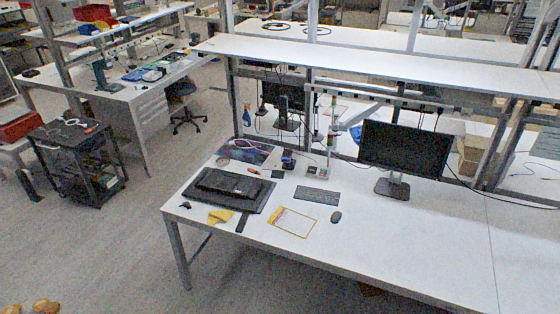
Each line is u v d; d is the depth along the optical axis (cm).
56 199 330.9
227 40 212.6
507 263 171.9
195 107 491.6
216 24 655.0
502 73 167.6
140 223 304.9
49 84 337.3
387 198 211.6
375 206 205.8
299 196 211.2
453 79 161.4
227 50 196.6
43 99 512.9
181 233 295.3
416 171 198.9
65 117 312.5
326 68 175.0
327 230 189.9
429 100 206.3
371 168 237.0
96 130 293.4
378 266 170.3
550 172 233.4
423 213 200.9
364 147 205.1
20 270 264.3
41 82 341.4
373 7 1021.5
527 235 187.1
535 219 197.0
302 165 239.8
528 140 267.0
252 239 184.9
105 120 342.3
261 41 210.9
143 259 272.8
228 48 199.6
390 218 197.5
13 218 310.0
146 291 249.5
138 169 370.4
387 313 235.7
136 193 338.1
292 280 257.1
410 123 278.6
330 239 184.6
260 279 257.8
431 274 166.5
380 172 233.3
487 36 501.2
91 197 311.9
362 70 170.9
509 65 180.9
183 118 439.3
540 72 168.7
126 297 245.5
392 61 181.6
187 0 908.1
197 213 200.8
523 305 153.3
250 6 615.0
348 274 171.7
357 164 240.8
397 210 203.0
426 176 197.4
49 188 344.3
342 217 198.2
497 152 232.6
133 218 310.0
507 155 202.9
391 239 184.6
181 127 444.7
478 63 179.2
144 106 324.6
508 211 202.4
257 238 185.2
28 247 282.8
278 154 251.0
